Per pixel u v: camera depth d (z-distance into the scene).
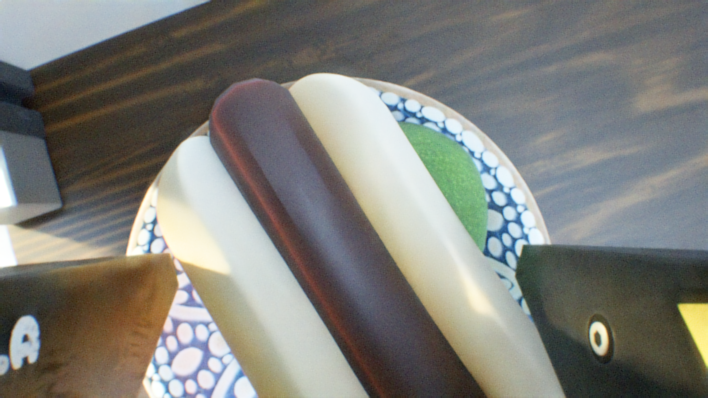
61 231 0.264
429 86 0.248
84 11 0.231
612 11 0.241
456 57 0.247
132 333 0.095
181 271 0.242
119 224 0.261
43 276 0.067
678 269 0.062
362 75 0.251
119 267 0.090
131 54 0.262
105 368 0.084
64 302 0.072
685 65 0.238
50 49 0.254
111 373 0.086
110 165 0.262
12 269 0.069
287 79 0.254
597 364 0.083
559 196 0.242
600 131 0.241
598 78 0.241
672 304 0.063
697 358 0.058
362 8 0.252
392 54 0.250
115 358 0.088
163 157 0.259
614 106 0.240
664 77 0.239
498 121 0.245
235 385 0.244
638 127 0.239
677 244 0.237
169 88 0.260
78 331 0.076
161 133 0.260
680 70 0.238
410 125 0.195
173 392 0.227
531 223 0.213
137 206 0.260
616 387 0.077
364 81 0.221
